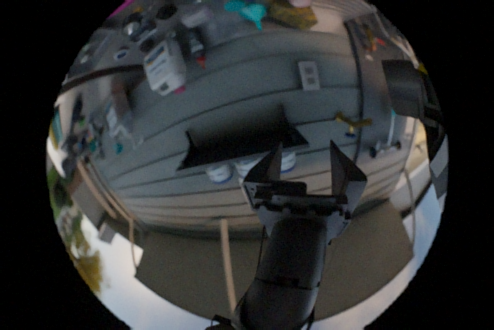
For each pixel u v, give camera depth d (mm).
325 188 709
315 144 549
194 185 746
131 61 201
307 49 316
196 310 502
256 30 278
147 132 552
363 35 153
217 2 120
